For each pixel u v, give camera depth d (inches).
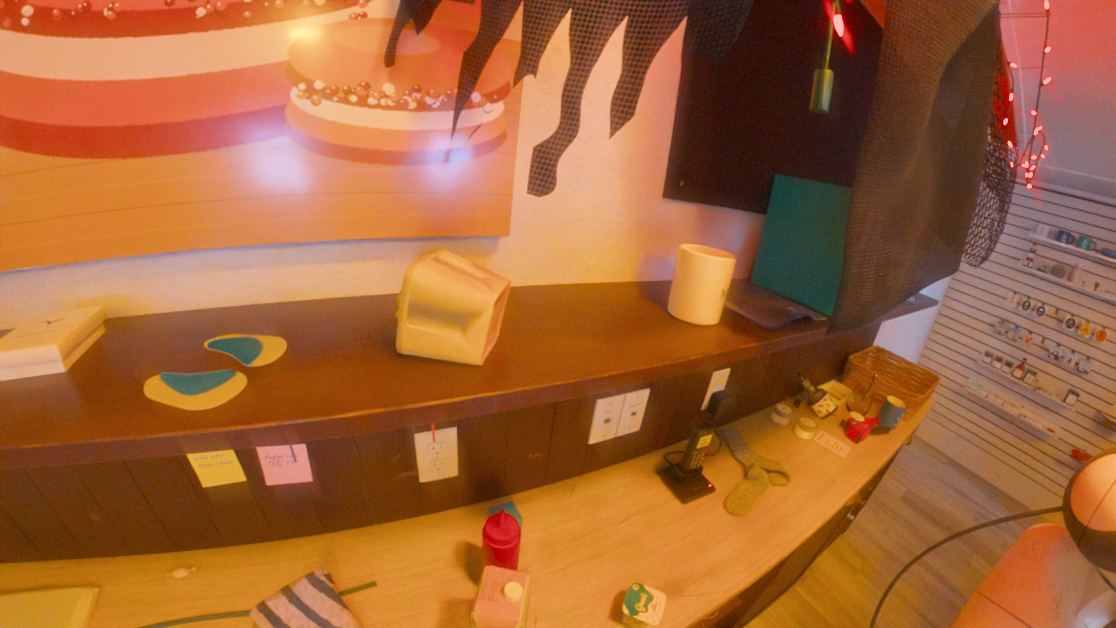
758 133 25.70
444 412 11.60
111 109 9.23
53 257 9.76
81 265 11.28
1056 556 6.64
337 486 22.21
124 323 12.43
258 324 14.30
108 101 9.05
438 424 23.83
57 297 11.00
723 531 27.36
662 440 36.17
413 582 21.32
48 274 10.48
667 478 31.97
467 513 27.39
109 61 8.47
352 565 21.50
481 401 12.06
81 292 11.62
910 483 77.49
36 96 7.35
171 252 13.45
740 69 22.63
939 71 9.46
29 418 6.35
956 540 58.35
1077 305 54.46
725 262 18.24
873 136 11.06
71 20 7.03
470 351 13.13
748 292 27.32
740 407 41.30
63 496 13.22
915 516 66.76
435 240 19.43
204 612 15.46
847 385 51.87
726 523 28.14
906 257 15.69
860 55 27.96
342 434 10.30
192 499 17.69
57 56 7.26
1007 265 70.69
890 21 8.77
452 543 24.67
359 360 12.89
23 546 12.21
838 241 23.62
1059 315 58.79
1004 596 7.45
